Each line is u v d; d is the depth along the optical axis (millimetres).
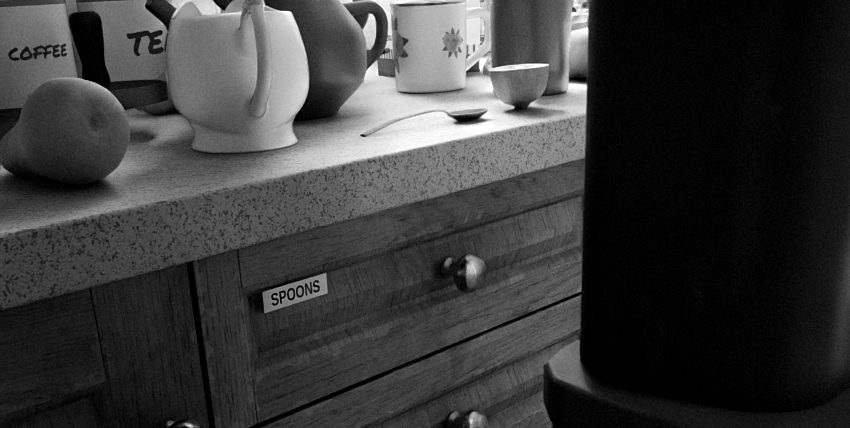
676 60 258
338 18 853
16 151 636
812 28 237
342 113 918
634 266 288
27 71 958
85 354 603
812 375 275
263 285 691
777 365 272
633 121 273
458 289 808
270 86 655
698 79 256
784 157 250
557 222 924
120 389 627
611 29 269
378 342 787
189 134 833
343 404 776
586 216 301
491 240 863
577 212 950
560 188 910
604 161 285
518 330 918
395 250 782
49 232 525
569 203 939
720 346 276
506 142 776
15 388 576
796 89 243
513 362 933
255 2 630
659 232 278
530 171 808
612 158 282
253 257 677
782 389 275
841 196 256
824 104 244
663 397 292
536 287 922
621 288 293
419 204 781
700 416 278
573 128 835
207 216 594
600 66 277
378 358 792
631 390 298
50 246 528
